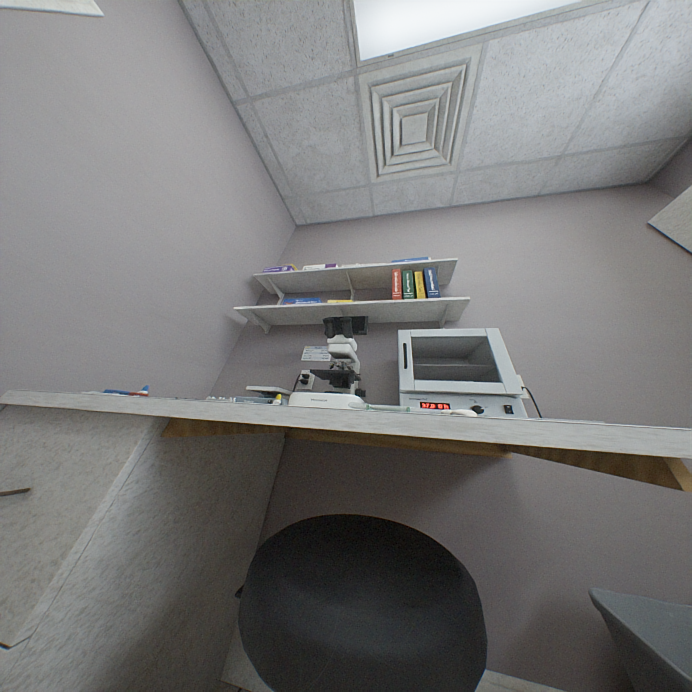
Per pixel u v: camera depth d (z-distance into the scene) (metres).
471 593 0.290
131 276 0.748
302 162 1.499
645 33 0.938
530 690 0.450
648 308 0.925
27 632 0.257
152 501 0.388
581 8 0.893
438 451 0.712
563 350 0.878
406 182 1.575
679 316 0.882
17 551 0.303
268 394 0.772
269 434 0.737
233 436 0.579
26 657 0.255
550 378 0.821
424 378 0.831
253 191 1.410
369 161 1.465
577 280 1.079
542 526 0.593
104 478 0.344
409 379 0.596
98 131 0.675
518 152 1.363
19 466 0.383
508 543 0.585
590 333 0.902
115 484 0.340
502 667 0.475
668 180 1.359
